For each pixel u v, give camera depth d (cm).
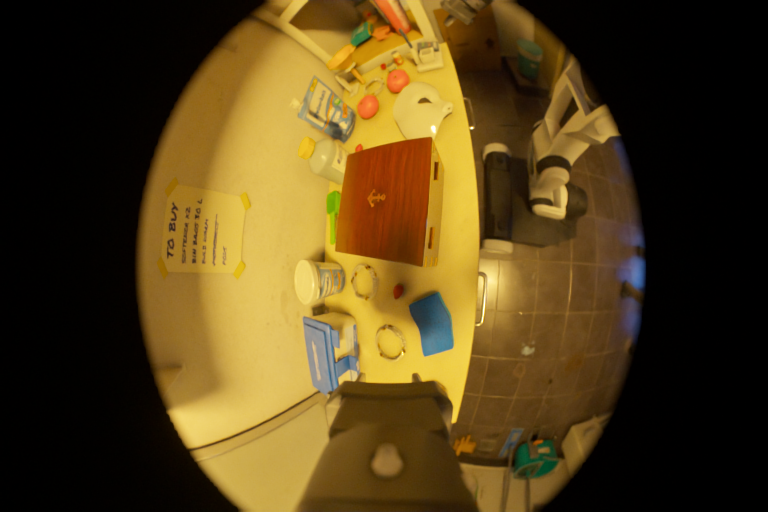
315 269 34.2
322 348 33.3
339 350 35.2
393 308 36.9
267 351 31.7
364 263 39.8
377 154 26.4
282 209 35.9
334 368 33.0
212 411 13.8
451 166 29.9
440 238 31.6
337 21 31.7
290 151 35.1
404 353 35.6
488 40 51.5
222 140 17.5
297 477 15.8
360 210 28.2
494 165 74.3
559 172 27.3
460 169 29.0
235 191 23.7
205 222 17.9
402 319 35.8
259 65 17.3
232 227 24.1
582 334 55.4
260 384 28.2
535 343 77.5
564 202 46.2
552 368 67.5
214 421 13.2
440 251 31.7
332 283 38.7
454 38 62.2
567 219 53.8
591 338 49.4
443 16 45.6
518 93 70.1
